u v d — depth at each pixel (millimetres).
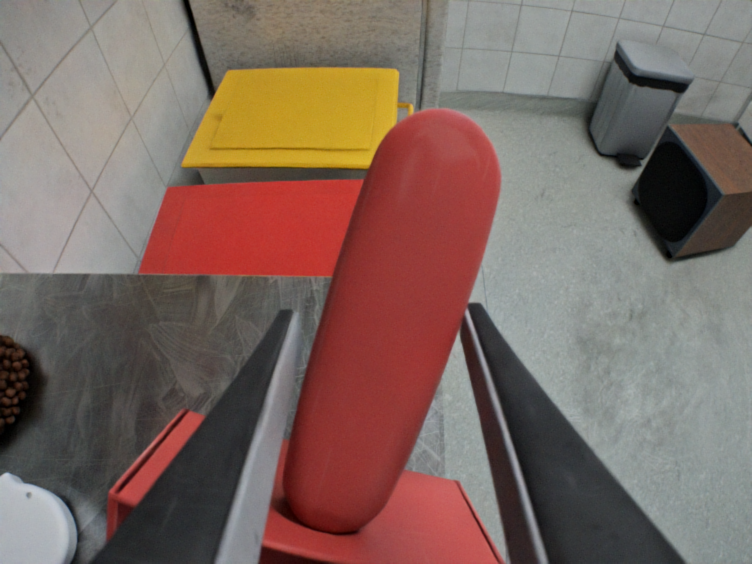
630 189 1633
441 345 89
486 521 1039
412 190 84
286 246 724
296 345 97
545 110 1847
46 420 310
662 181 1370
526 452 60
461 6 1475
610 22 1453
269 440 71
